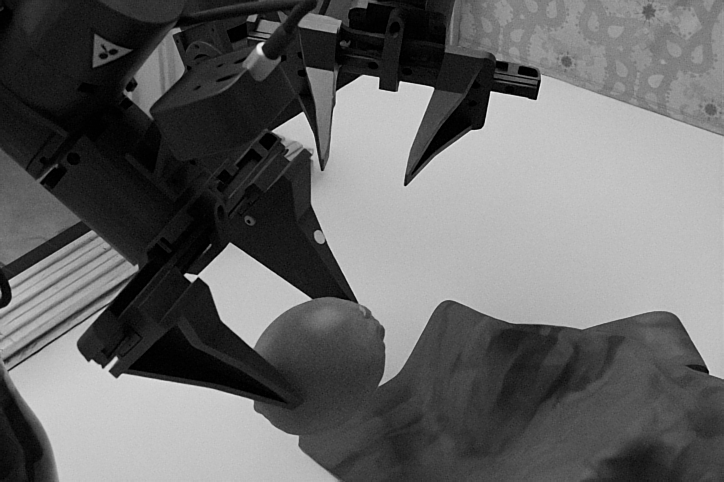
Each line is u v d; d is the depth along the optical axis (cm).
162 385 84.9
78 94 52.6
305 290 61.8
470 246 99.0
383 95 119.1
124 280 93.0
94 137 55.1
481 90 69.8
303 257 60.8
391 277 95.5
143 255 55.3
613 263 97.5
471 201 104.3
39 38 50.8
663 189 106.5
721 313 92.6
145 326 51.6
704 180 107.8
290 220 60.0
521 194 105.4
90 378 85.3
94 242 95.0
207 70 52.4
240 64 50.8
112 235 55.6
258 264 96.5
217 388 56.3
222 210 56.3
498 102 118.5
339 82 121.7
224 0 92.2
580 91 120.6
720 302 93.7
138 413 82.6
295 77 71.9
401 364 87.2
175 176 55.0
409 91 119.9
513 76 70.5
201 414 82.7
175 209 54.8
